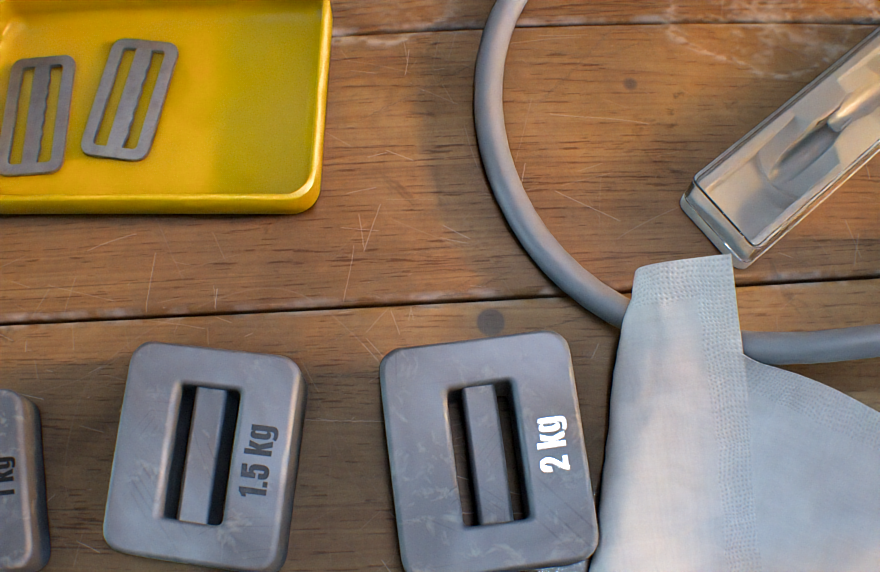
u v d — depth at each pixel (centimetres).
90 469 40.5
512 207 42.9
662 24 47.5
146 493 37.4
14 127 45.1
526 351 39.1
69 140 45.0
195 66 46.2
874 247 43.7
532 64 46.6
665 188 44.6
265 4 46.7
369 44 46.9
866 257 43.6
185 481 38.0
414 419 38.2
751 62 46.7
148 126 44.8
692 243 43.7
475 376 38.8
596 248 43.7
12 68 45.9
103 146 44.5
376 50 46.8
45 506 39.5
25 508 37.6
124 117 45.0
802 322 42.6
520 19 47.4
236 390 39.0
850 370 41.9
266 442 38.1
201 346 42.2
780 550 39.2
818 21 47.8
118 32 46.9
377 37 47.0
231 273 43.3
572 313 42.7
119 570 39.1
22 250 43.6
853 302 42.9
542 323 42.6
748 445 39.7
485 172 44.8
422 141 45.3
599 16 47.5
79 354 42.1
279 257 43.5
